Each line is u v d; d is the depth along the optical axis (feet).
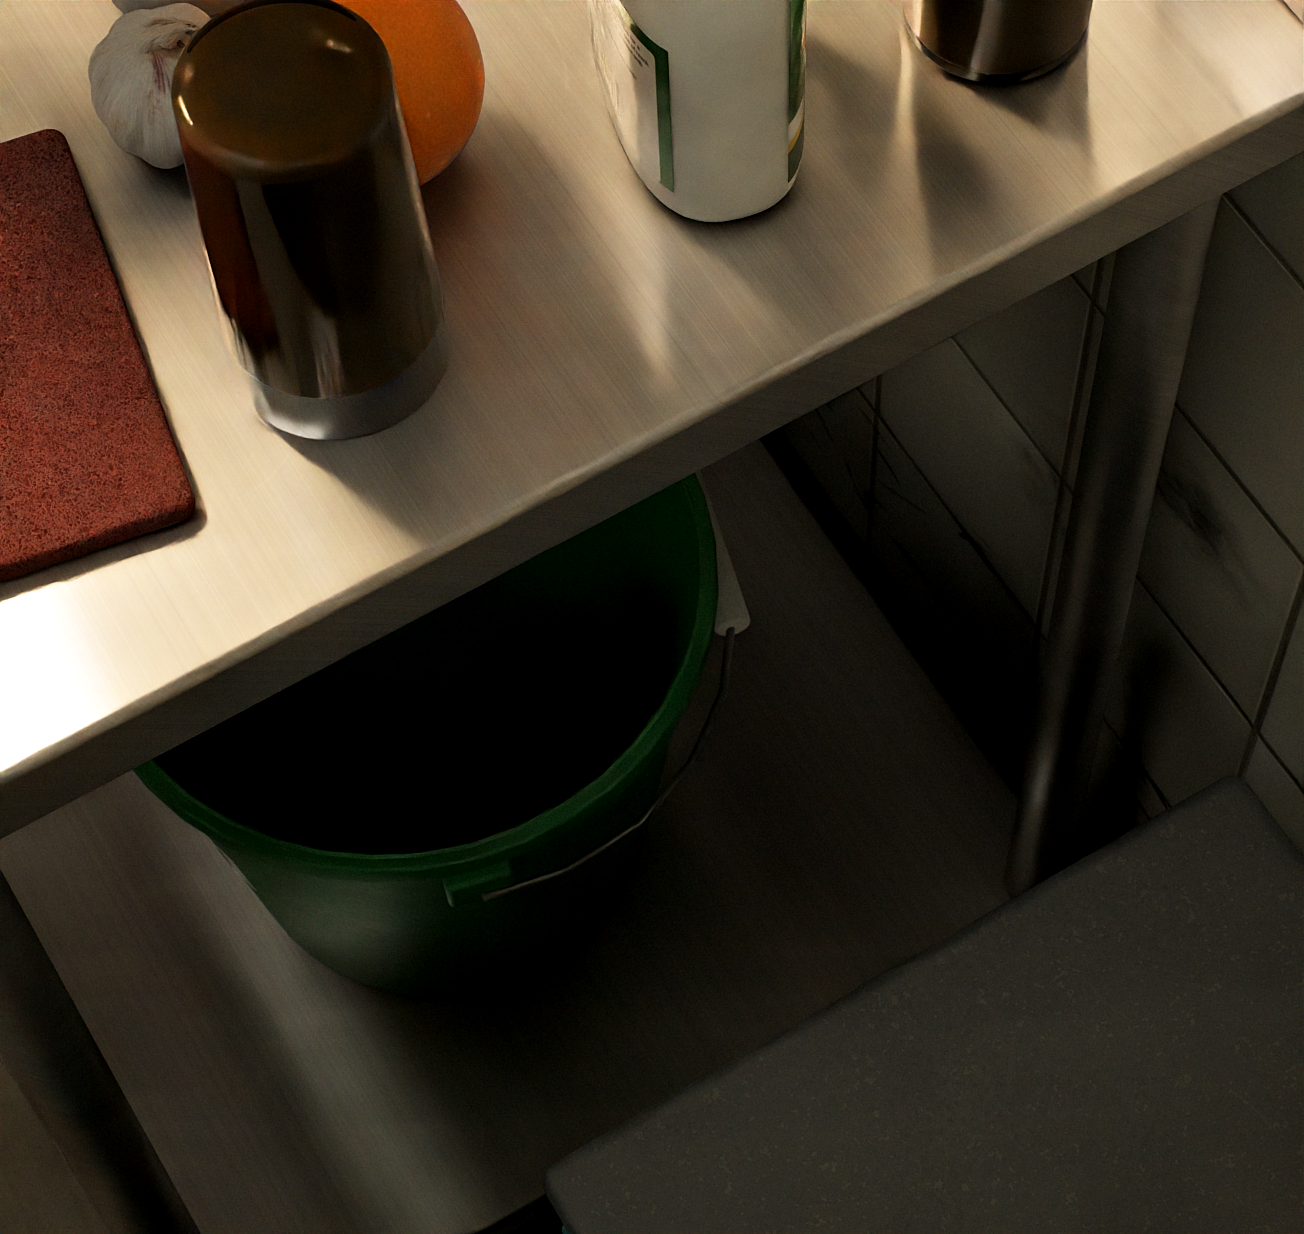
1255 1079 3.692
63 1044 3.621
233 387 3.118
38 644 2.989
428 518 3.039
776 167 3.119
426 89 3.046
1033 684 5.321
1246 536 4.219
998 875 5.299
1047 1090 3.694
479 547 3.057
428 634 5.534
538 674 5.490
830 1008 3.756
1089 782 5.307
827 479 5.814
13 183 3.208
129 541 3.039
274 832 5.364
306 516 3.045
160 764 4.686
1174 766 4.899
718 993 5.216
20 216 3.189
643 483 3.134
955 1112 3.686
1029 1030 3.730
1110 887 3.813
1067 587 4.296
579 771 5.399
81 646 2.986
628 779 4.493
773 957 5.243
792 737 5.434
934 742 5.420
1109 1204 3.627
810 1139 3.676
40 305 3.136
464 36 3.090
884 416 5.340
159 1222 4.228
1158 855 3.830
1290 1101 3.678
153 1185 4.137
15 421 3.073
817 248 3.172
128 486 3.034
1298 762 4.439
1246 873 3.815
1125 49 3.277
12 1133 5.846
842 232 3.181
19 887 5.350
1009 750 5.606
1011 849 5.162
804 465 5.900
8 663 2.980
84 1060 3.709
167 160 3.185
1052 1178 3.644
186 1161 5.111
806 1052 3.727
